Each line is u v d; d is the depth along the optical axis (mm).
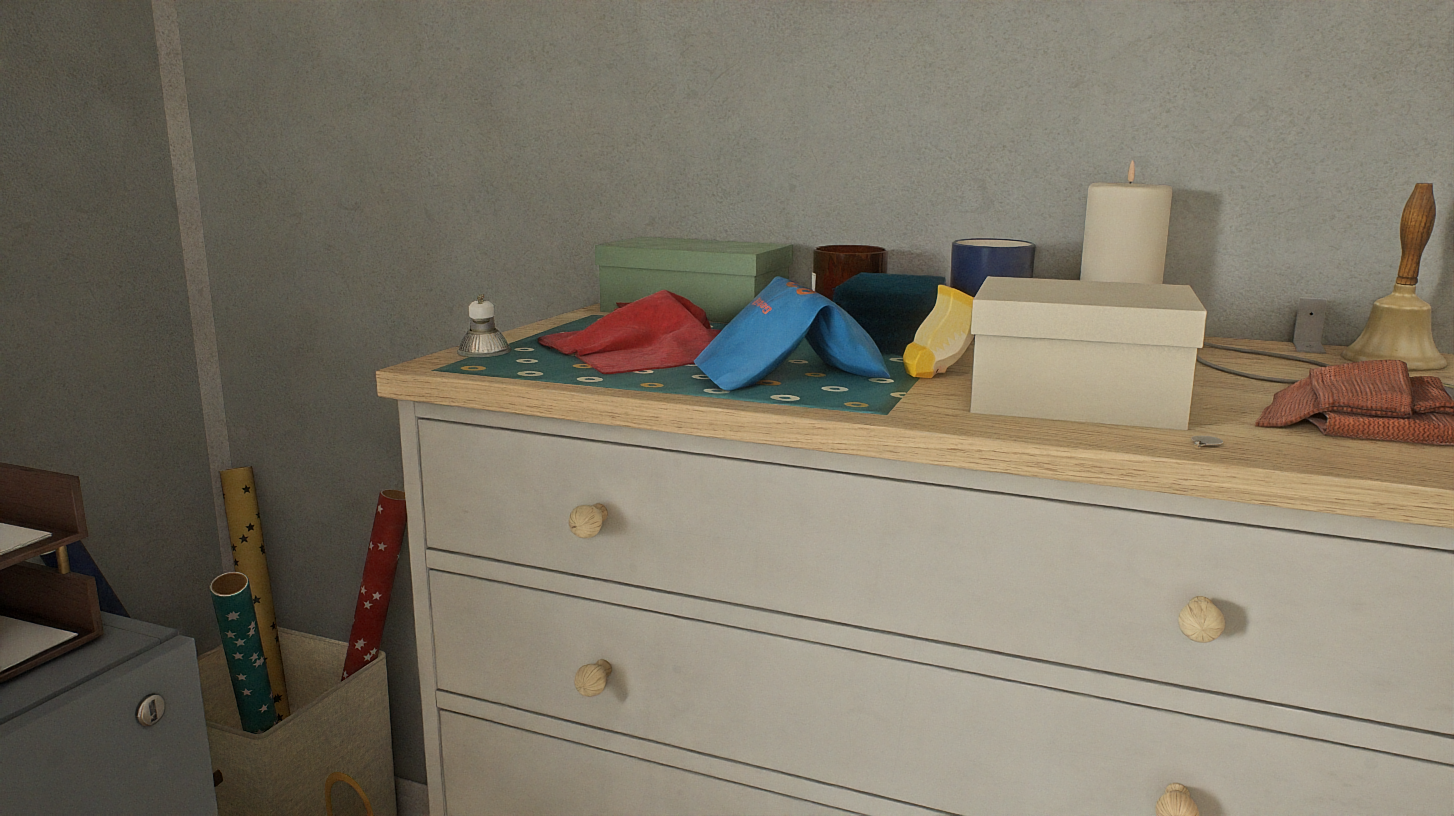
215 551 1697
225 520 1709
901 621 810
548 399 869
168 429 1593
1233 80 1046
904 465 779
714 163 1273
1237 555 705
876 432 767
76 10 1398
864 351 879
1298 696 711
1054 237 1144
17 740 753
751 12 1213
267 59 1492
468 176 1410
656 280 1181
